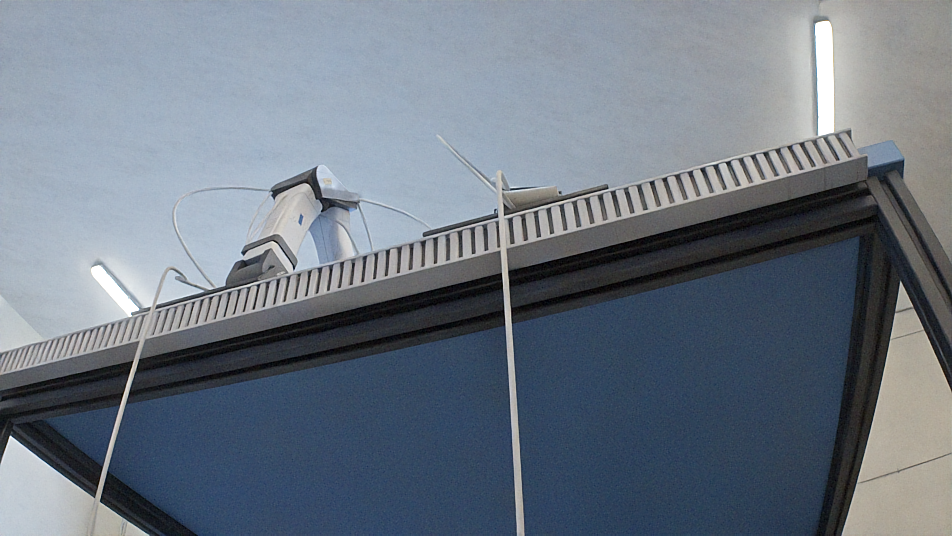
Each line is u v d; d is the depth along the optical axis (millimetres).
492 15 3602
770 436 970
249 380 788
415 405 889
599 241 671
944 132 4030
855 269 724
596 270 677
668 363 834
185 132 4086
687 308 764
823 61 3621
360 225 4624
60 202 4447
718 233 665
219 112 3996
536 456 983
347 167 4295
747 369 848
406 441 951
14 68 3697
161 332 780
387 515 1121
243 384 861
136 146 4145
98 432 962
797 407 918
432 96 3952
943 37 3541
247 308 750
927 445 4071
